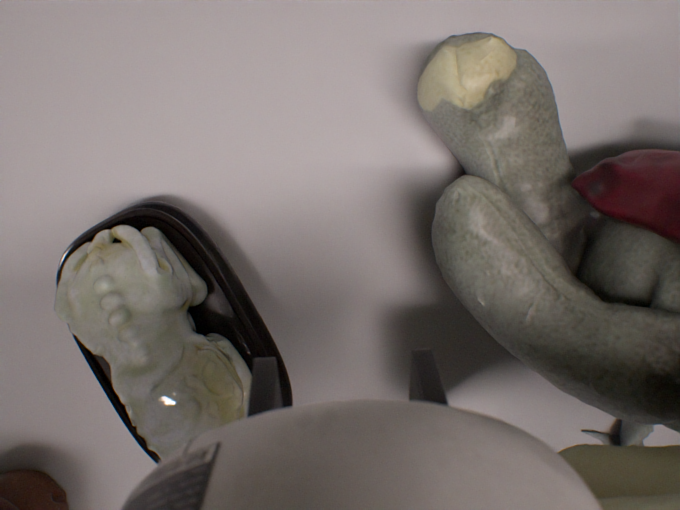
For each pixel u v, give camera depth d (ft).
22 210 0.860
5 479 0.809
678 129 0.908
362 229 0.885
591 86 0.900
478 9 0.890
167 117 0.869
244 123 0.875
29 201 0.860
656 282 0.633
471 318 0.895
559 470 0.244
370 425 0.237
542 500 0.218
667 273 0.618
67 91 0.862
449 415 0.251
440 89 0.750
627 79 0.903
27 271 0.861
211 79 0.872
